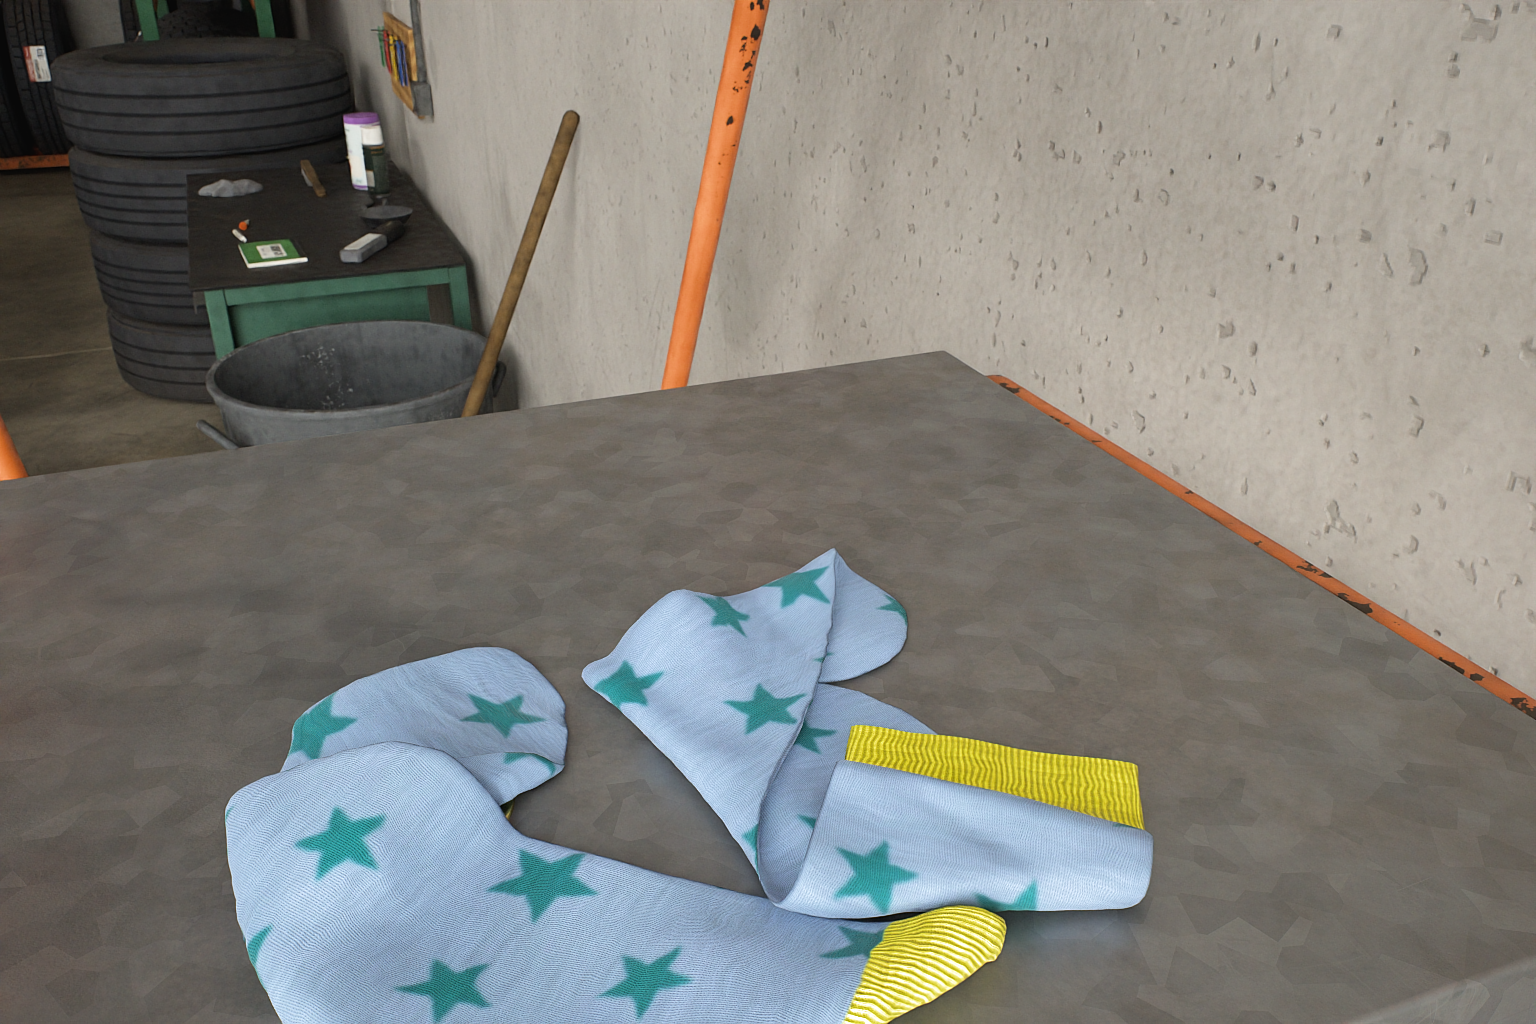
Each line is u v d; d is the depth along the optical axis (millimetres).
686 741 439
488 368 2268
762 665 481
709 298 1694
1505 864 401
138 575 568
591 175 2155
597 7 1958
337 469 668
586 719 470
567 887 389
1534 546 622
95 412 4827
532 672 492
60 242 7012
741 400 752
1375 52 661
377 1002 342
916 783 400
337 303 3337
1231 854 405
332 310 3339
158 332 4790
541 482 652
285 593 554
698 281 1309
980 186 1030
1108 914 382
